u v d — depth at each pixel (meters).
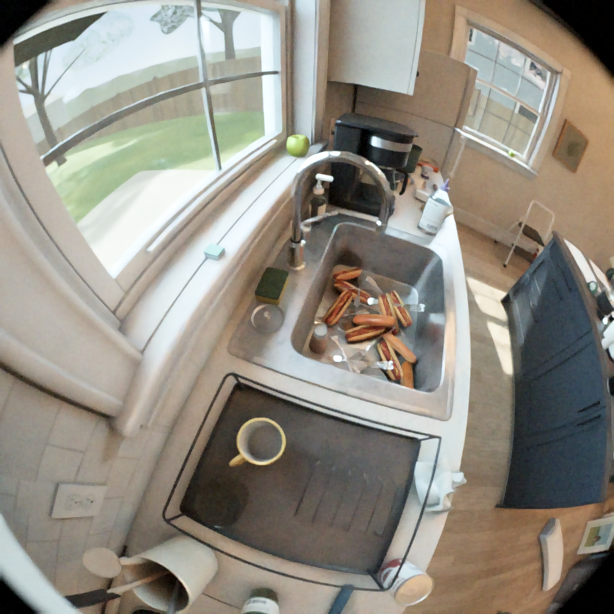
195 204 0.441
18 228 0.100
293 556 0.307
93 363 0.224
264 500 0.376
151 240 0.378
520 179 1.578
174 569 0.185
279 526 0.346
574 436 0.549
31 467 0.120
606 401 0.389
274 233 0.715
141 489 0.351
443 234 0.814
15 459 0.099
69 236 0.218
